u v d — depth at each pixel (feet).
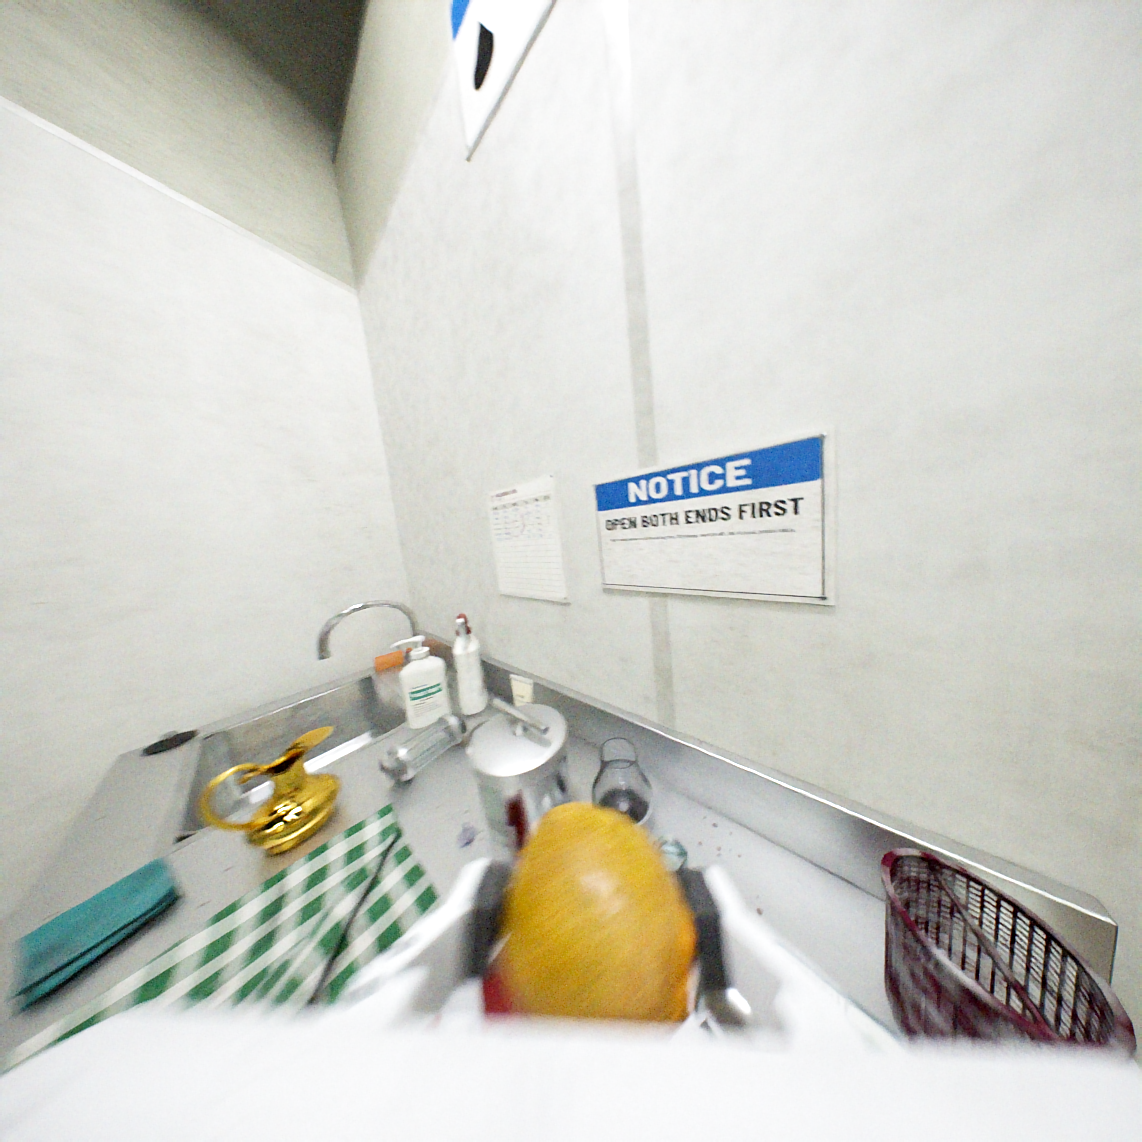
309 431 2.641
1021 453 0.630
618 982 0.199
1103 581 0.592
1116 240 0.533
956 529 0.704
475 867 0.287
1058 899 0.649
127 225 1.919
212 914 0.936
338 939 0.829
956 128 0.621
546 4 1.160
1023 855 0.713
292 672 2.524
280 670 2.464
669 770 1.273
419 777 1.438
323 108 2.762
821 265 0.783
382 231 2.384
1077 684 0.629
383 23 1.929
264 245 2.428
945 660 0.747
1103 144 0.528
